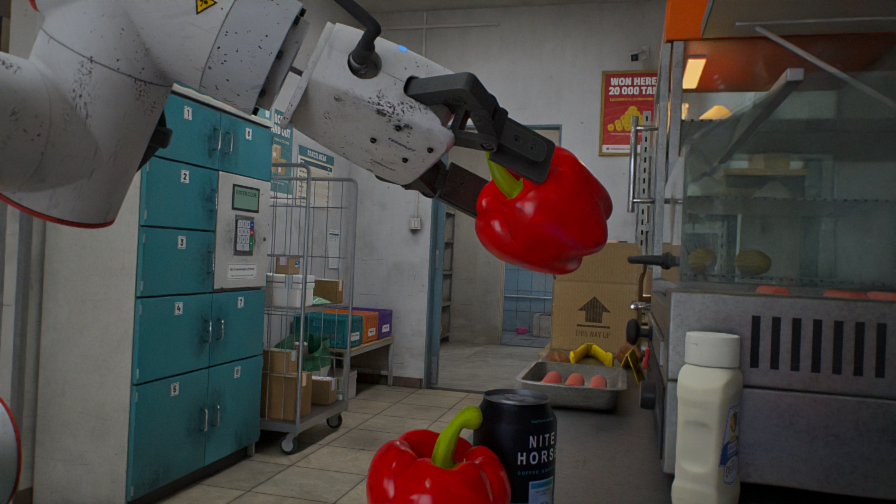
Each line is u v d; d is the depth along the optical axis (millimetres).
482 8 5489
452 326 8714
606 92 5230
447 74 417
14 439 620
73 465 2705
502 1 5320
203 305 3040
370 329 5117
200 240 2998
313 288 4093
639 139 5164
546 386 945
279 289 3669
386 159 478
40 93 390
